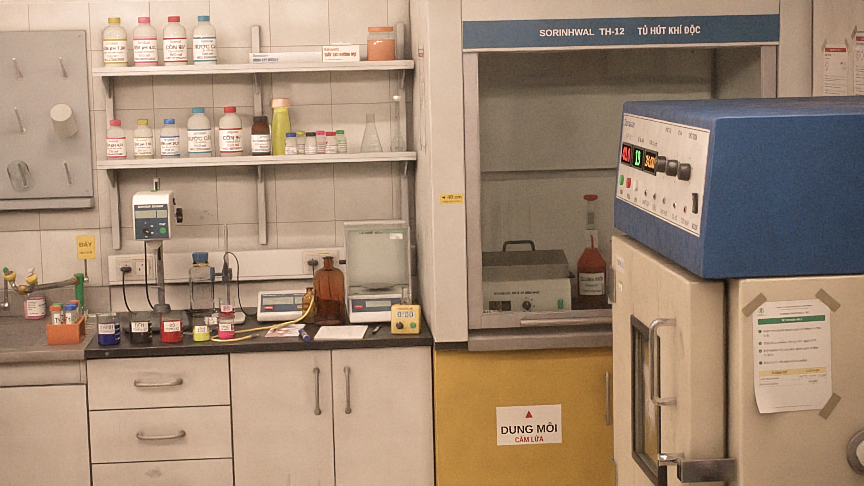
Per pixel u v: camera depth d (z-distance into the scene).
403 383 4.883
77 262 5.421
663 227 3.258
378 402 4.883
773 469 2.999
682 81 5.435
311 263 5.388
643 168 3.479
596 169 5.494
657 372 3.295
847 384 2.991
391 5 5.402
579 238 5.472
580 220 5.465
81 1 5.329
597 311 4.803
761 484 3.000
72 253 5.416
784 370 2.976
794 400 2.985
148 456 4.846
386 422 4.893
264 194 5.419
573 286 5.536
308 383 4.859
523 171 5.474
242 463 4.872
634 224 3.550
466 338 4.758
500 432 4.873
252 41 5.354
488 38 4.655
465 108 4.698
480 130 5.400
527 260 5.167
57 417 4.810
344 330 4.964
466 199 4.730
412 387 4.886
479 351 4.839
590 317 4.747
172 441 4.847
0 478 4.818
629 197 3.608
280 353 4.841
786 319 2.965
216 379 4.835
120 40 5.193
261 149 5.263
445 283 4.733
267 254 5.428
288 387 4.856
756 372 2.973
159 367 4.817
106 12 5.330
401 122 5.427
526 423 4.877
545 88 5.401
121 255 5.391
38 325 5.245
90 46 5.339
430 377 4.887
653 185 3.374
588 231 5.368
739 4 4.704
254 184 5.438
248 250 5.443
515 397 4.865
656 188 3.344
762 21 4.714
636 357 3.559
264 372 4.844
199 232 5.442
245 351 4.811
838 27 4.508
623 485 3.726
